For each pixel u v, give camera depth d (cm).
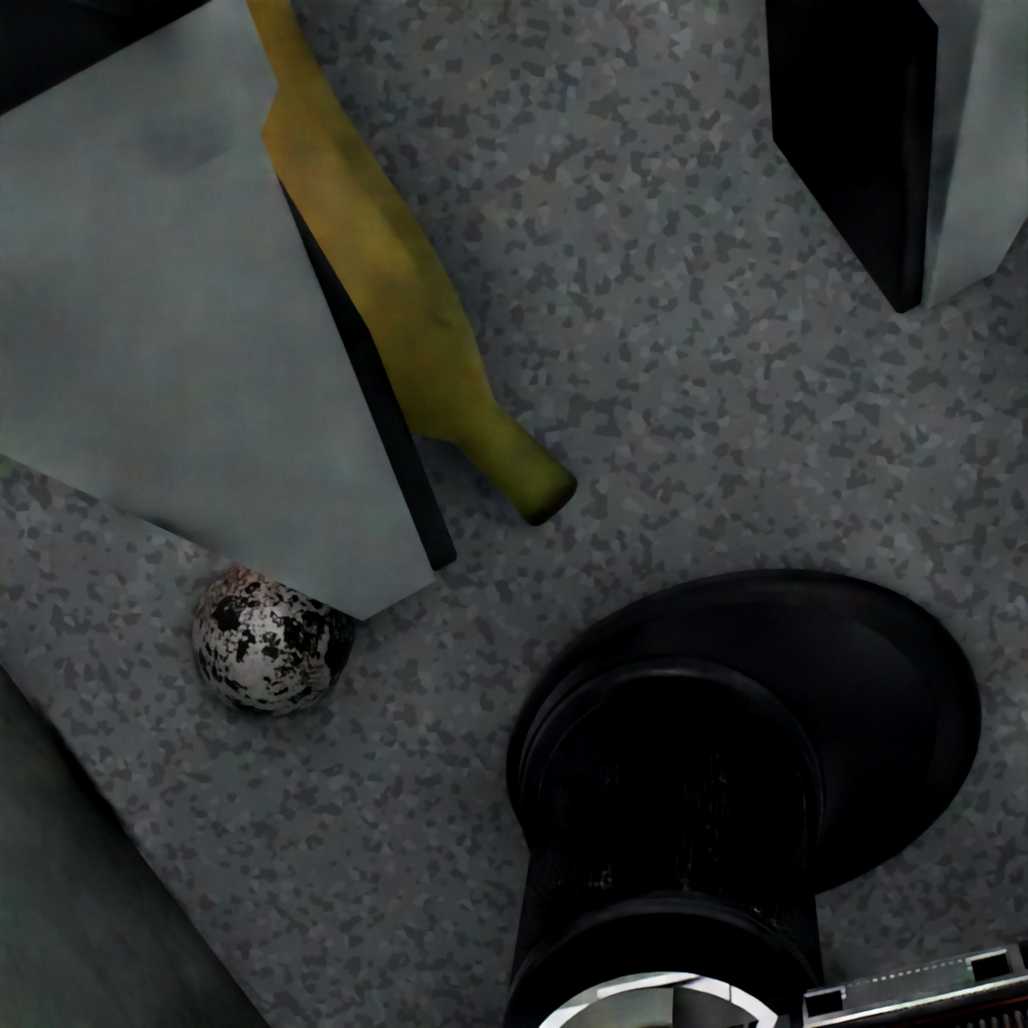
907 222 13.9
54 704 39.5
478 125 35.7
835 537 36.9
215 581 36.6
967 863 38.3
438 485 37.5
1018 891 38.4
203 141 8.4
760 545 37.1
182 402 11.0
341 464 12.6
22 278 9.3
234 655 35.3
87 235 9.3
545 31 35.1
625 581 37.6
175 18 6.6
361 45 35.5
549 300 36.4
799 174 15.5
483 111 35.6
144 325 10.2
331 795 39.4
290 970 40.5
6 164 7.9
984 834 38.1
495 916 39.7
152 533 38.4
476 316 36.6
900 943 38.9
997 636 37.1
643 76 35.1
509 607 38.0
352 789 39.3
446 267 36.4
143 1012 37.7
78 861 38.7
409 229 34.2
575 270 36.2
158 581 38.6
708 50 34.9
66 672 39.3
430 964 40.1
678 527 37.2
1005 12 11.6
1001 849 38.2
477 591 38.0
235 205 9.7
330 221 33.4
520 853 39.3
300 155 33.2
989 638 37.1
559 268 36.2
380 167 34.6
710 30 34.8
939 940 38.8
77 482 11.2
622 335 36.4
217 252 9.9
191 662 39.0
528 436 35.4
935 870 38.4
